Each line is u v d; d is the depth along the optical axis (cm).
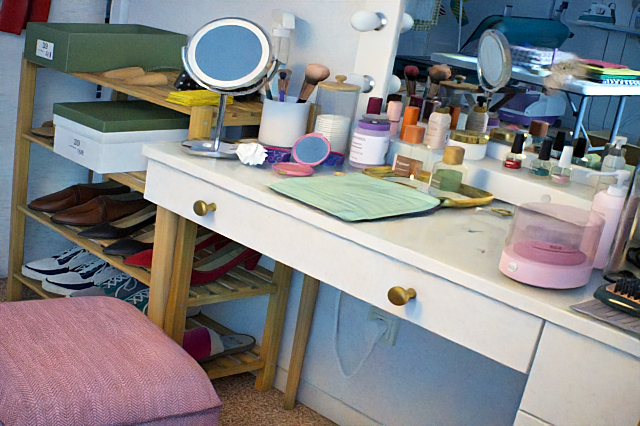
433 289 125.7
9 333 147.9
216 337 214.8
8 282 255.9
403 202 142.9
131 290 238.3
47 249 277.9
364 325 202.8
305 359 218.2
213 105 193.6
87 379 136.7
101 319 157.2
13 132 257.1
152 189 171.4
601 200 122.8
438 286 125.0
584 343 109.5
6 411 132.3
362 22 176.8
